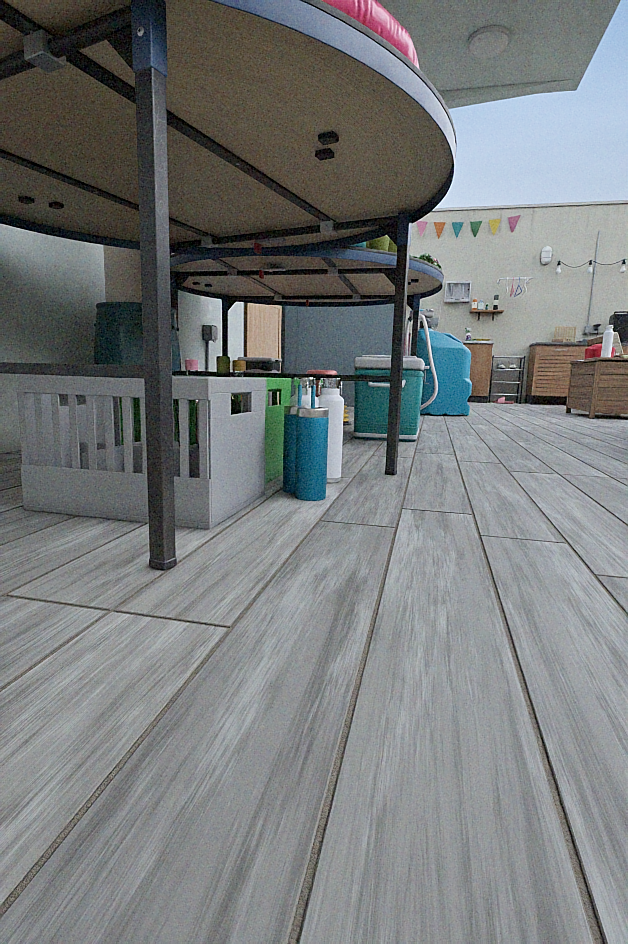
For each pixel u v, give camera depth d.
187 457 0.903
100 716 0.413
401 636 0.556
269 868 0.290
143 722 0.407
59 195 1.330
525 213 6.763
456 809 0.333
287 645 0.530
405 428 2.282
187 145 1.017
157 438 0.689
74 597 0.628
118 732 0.395
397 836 0.312
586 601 0.659
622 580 0.735
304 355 4.739
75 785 0.344
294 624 0.576
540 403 7.112
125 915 0.262
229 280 2.461
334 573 0.729
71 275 1.944
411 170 1.107
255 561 0.767
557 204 6.645
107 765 0.362
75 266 1.962
